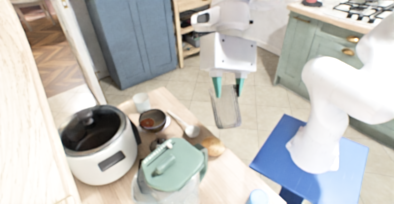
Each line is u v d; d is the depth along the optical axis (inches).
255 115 86.29
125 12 82.65
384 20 23.44
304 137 30.36
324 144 28.14
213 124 83.58
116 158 25.34
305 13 72.45
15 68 11.42
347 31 65.81
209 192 27.55
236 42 19.86
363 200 60.64
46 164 6.95
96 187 28.60
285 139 35.93
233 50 19.66
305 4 74.07
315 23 72.72
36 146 7.51
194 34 120.63
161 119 29.48
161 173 18.66
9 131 8.09
